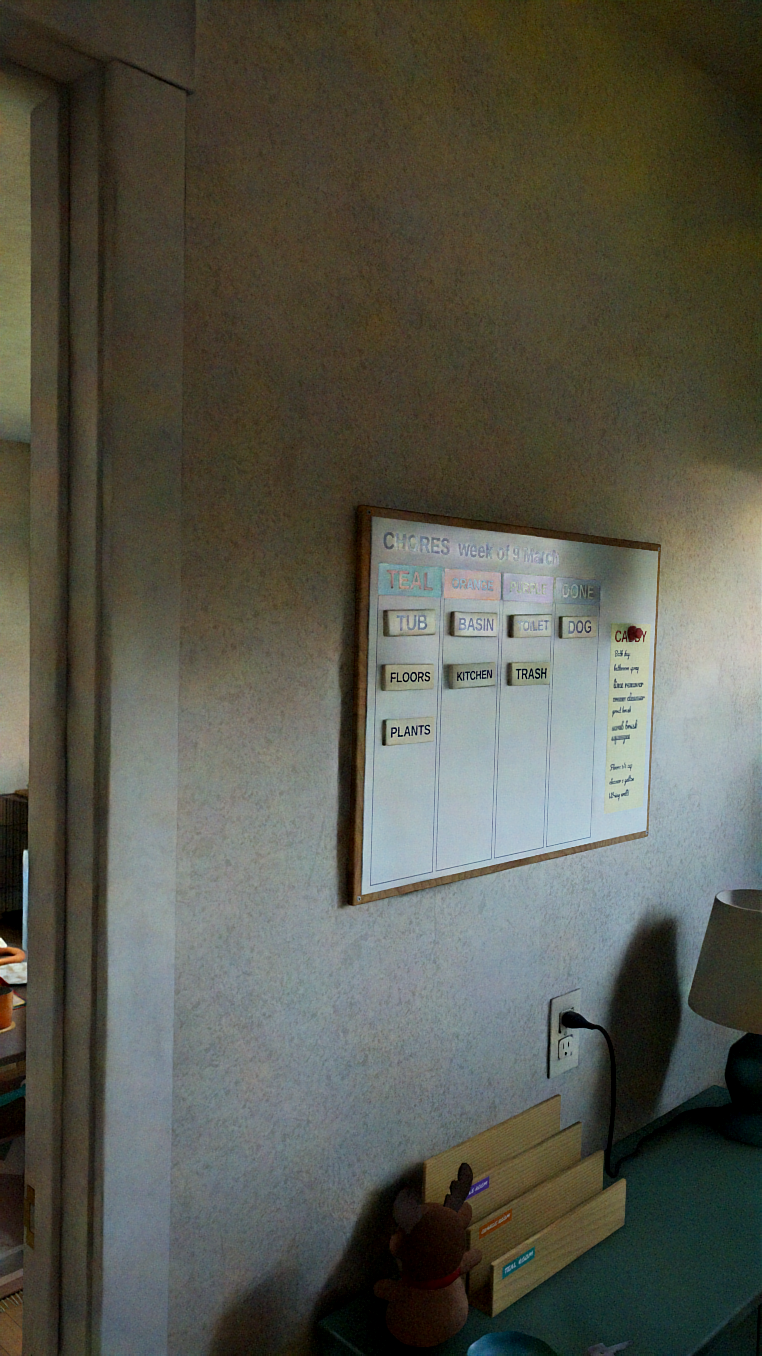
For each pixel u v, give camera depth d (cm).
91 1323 100.0
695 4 145.3
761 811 193.3
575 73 140.2
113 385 93.6
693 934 178.2
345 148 113.0
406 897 127.3
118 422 94.1
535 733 141.1
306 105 108.9
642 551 156.9
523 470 137.9
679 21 149.4
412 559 122.3
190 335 100.8
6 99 99.9
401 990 127.7
